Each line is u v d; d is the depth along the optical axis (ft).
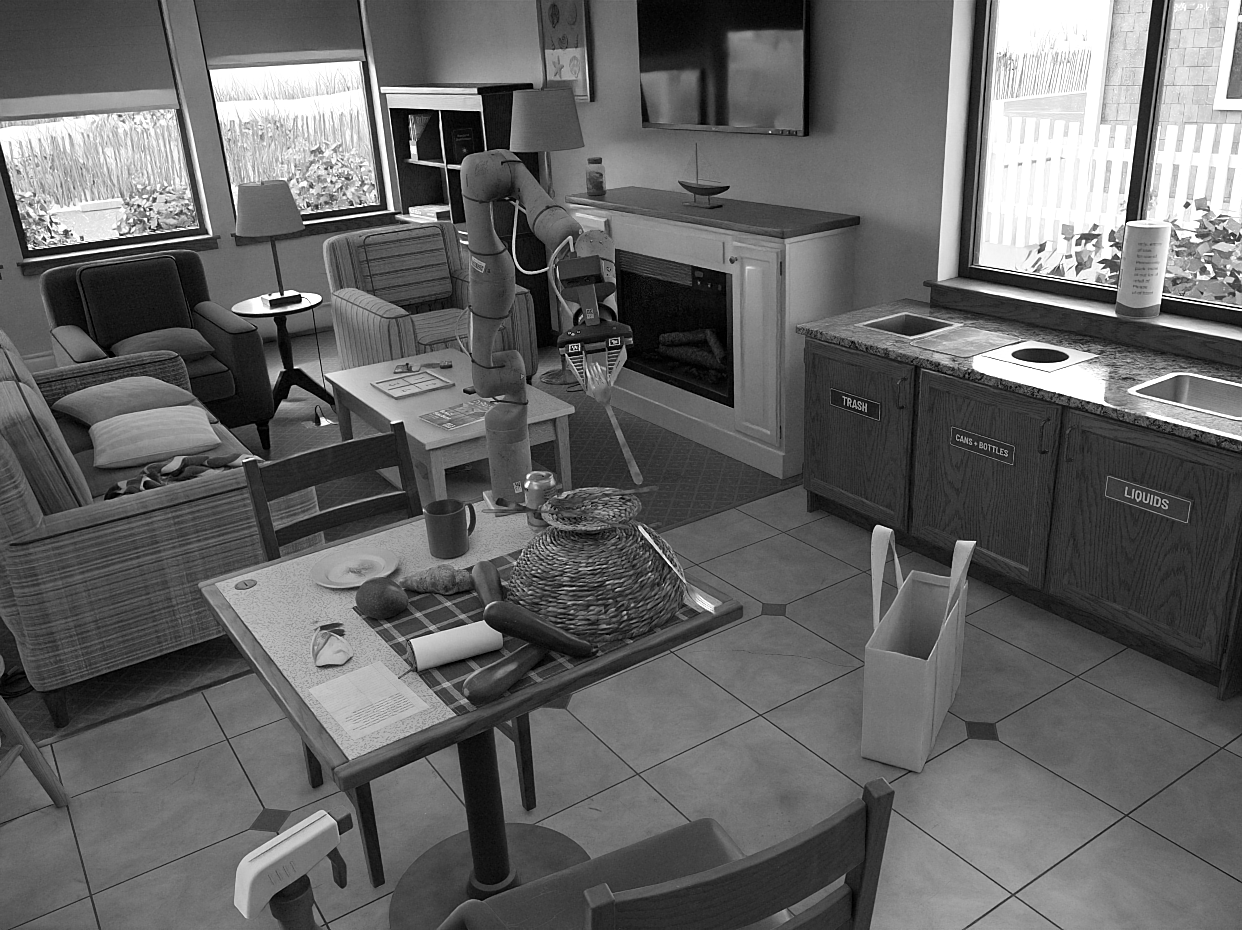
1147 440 8.907
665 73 15.517
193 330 15.994
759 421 14.171
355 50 22.171
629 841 7.866
